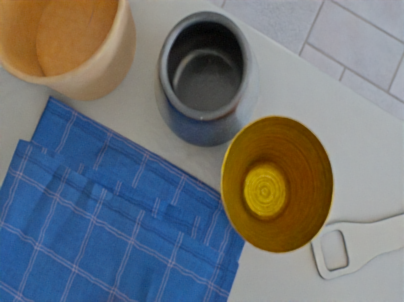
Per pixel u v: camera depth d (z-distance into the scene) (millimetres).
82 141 340
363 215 318
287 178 322
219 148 333
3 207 329
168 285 318
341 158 325
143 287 319
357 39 1271
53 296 323
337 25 1282
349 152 325
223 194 253
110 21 345
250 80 278
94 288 321
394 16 1273
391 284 310
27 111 349
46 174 336
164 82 279
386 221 313
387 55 1258
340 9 1288
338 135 328
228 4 1317
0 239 329
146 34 351
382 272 312
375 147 324
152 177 331
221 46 333
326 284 314
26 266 327
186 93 334
